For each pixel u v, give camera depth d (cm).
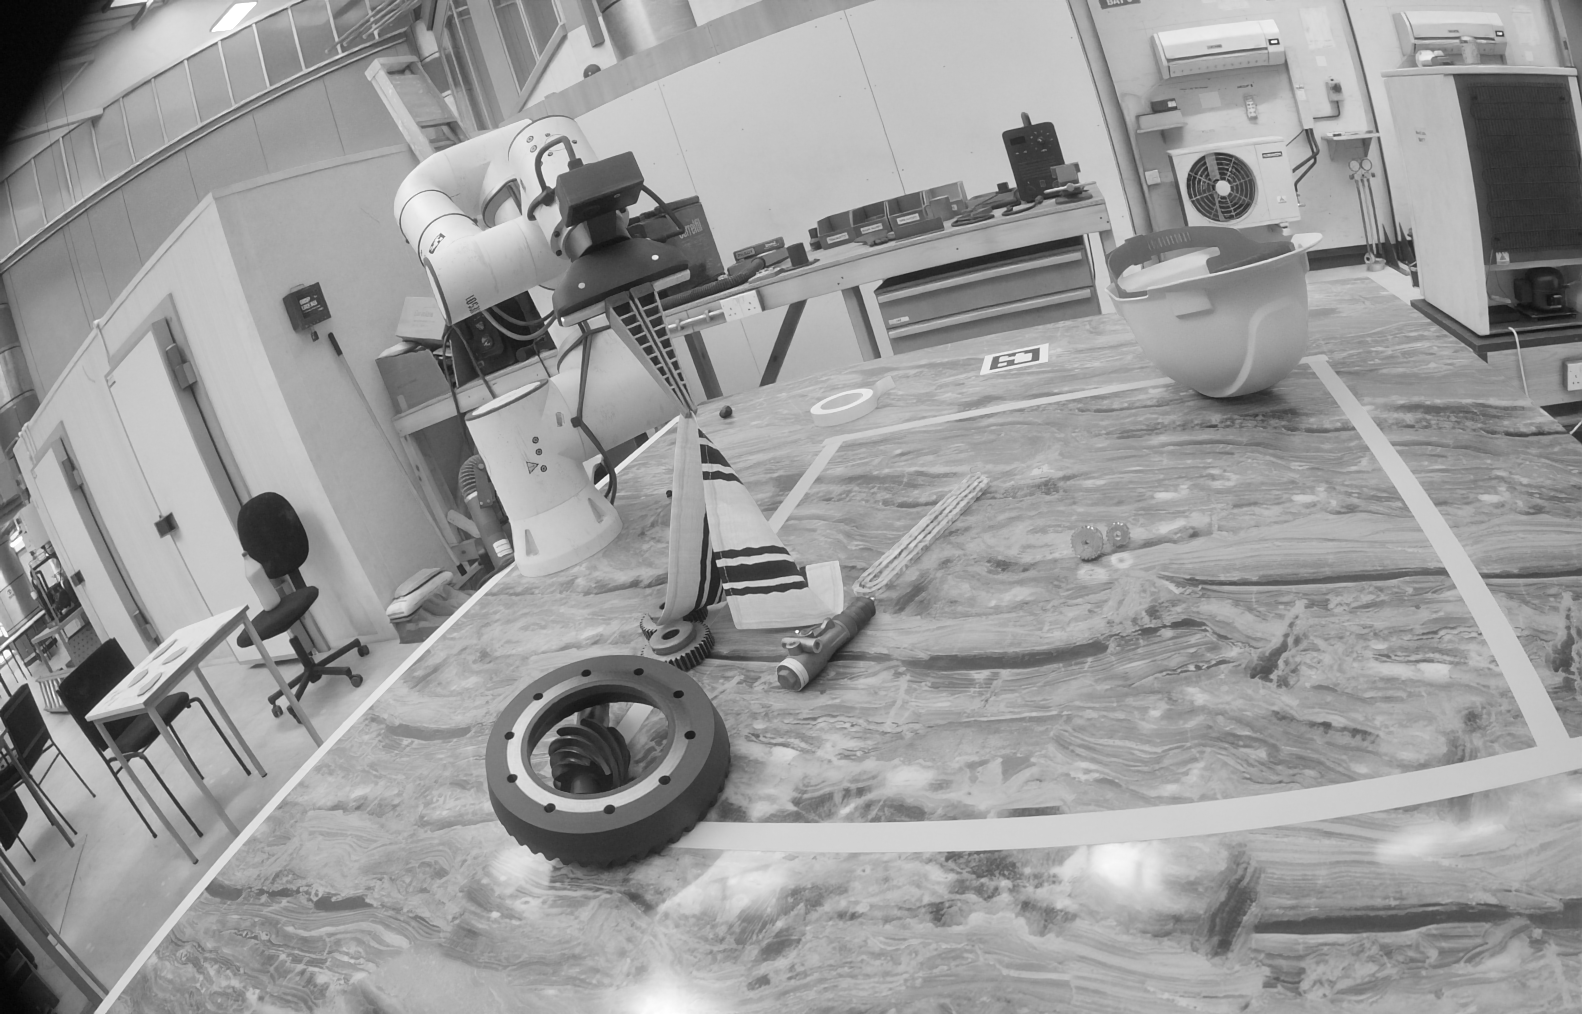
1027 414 96.8
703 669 67.0
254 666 415.5
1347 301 102.6
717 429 134.4
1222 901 33.2
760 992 36.9
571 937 43.4
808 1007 35.4
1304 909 30.9
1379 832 32.5
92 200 731.1
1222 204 435.1
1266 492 63.8
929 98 407.4
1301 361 86.9
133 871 236.1
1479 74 154.9
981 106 403.2
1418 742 36.0
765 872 44.6
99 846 264.2
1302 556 54.3
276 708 330.4
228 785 282.3
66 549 440.6
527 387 97.7
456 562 387.3
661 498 111.0
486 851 52.8
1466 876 28.0
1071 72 381.0
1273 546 56.7
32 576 486.8
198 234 280.3
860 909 40.2
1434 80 166.4
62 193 698.7
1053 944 34.6
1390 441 64.1
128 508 400.9
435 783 62.9
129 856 248.4
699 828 49.5
